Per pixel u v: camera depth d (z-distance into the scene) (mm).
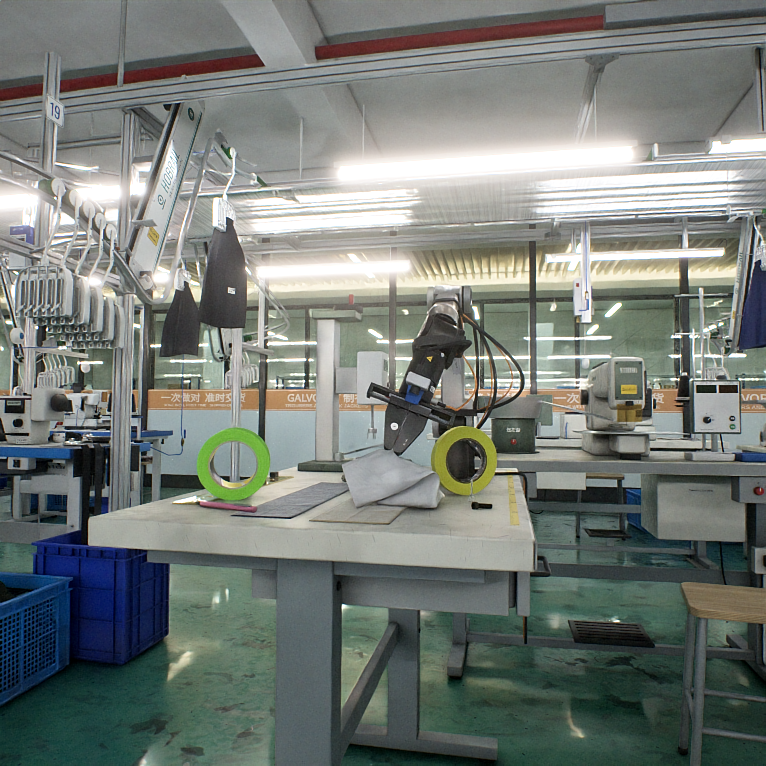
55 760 1480
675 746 1570
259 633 2395
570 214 3538
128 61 4756
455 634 2197
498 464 1939
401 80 5043
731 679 1974
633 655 2186
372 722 1703
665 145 6142
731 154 2898
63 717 1696
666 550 3609
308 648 779
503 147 6309
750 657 2009
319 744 770
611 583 3140
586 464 1886
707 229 4178
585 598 2881
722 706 1788
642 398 1961
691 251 3982
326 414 1558
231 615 2606
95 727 1646
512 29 3947
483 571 745
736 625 2492
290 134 6046
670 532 2088
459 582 799
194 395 7076
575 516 5241
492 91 5203
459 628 2195
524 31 3941
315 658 776
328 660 773
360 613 2652
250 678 1982
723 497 2059
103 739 1586
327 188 3185
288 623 786
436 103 5419
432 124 5819
